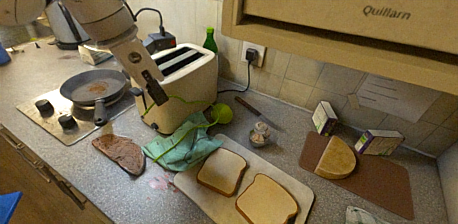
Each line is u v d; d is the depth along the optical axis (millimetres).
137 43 341
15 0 217
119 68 886
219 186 470
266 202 448
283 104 747
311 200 470
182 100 528
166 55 611
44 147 571
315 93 674
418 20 197
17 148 867
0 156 1590
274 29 281
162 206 458
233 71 812
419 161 581
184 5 774
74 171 518
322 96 667
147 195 475
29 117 647
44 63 900
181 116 585
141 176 510
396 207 478
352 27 226
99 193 478
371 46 242
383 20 210
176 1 785
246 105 714
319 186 508
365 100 605
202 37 807
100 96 715
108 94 725
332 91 641
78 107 687
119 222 433
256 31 274
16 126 626
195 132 569
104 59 937
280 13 257
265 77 744
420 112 550
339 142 576
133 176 510
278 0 250
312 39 256
